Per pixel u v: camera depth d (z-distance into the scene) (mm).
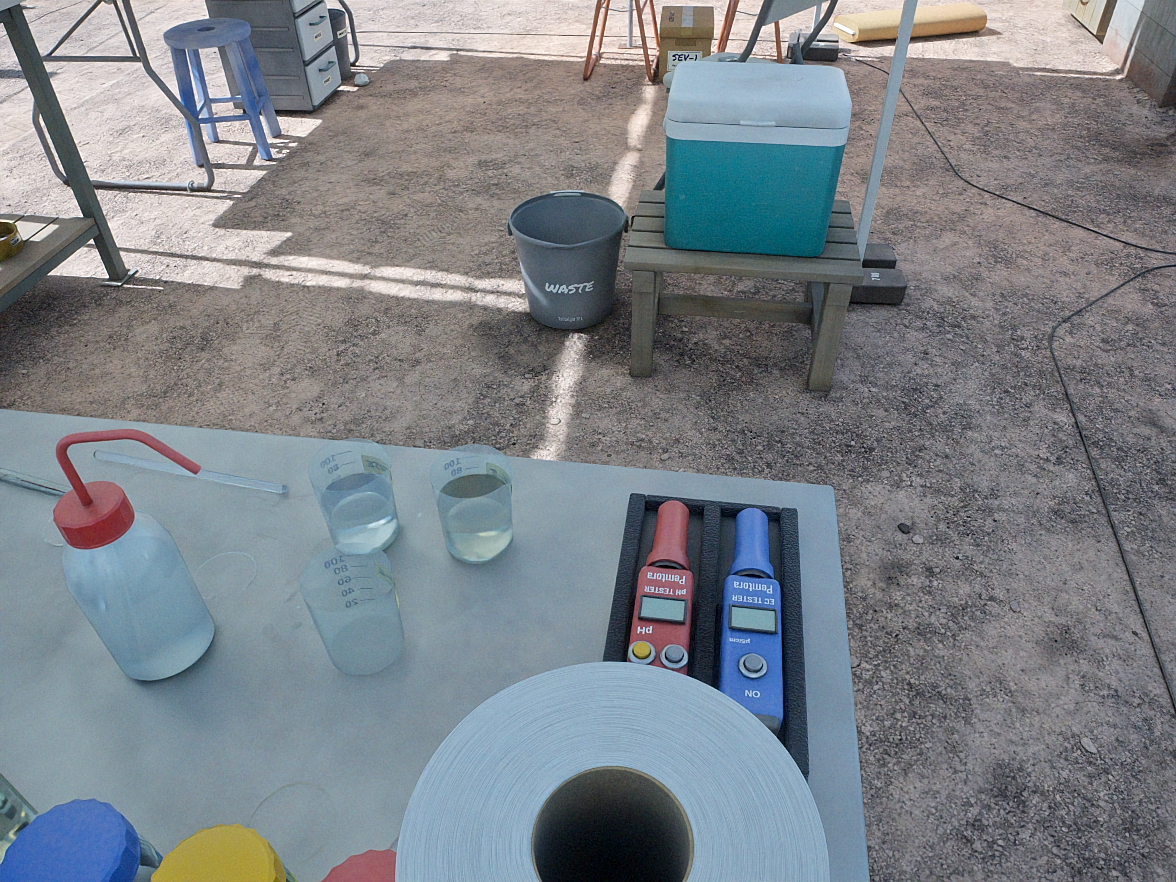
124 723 499
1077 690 1379
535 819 220
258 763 478
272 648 539
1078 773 1269
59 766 478
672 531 566
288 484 656
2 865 348
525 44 4243
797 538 582
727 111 1668
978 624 1486
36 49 2072
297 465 673
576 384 2047
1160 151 3098
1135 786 1251
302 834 447
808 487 643
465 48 4211
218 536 615
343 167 3088
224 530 619
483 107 3546
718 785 226
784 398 1991
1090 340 2154
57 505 455
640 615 511
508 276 2452
